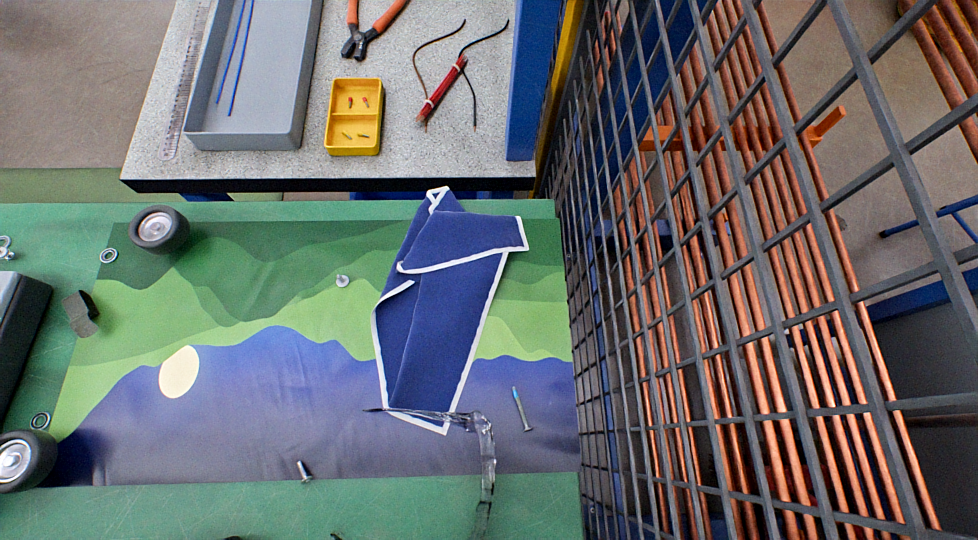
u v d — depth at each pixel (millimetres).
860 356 202
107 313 534
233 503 466
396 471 481
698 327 1249
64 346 519
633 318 1261
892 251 1518
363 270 563
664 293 1291
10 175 1521
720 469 322
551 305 554
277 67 699
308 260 566
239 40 717
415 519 466
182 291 547
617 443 563
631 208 1388
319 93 688
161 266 557
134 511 461
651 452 1136
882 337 1080
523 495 477
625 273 1313
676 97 382
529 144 616
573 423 504
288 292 550
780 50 257
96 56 1725
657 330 1254
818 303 813
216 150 646
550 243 584
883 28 1903
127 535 453
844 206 1577
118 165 1553
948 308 928
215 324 533
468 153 656
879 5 1953
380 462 484
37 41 1744
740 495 303
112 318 532
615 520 576
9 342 488
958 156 1670
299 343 528
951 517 928
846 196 216
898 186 1614
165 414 495
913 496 181
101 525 456
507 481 481
